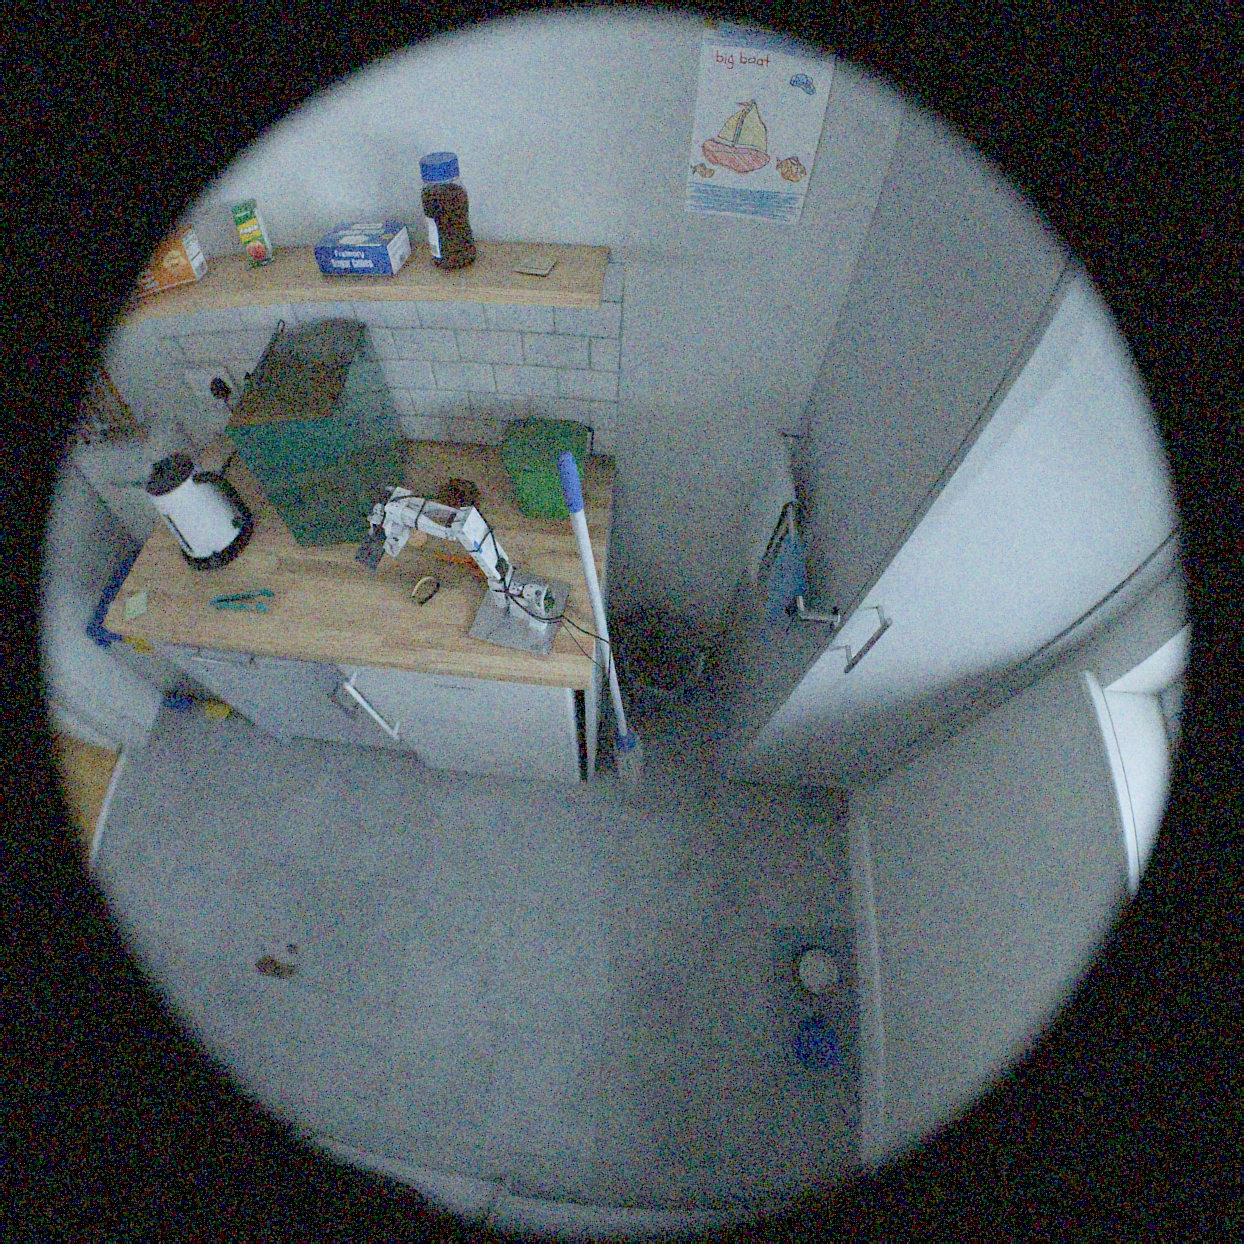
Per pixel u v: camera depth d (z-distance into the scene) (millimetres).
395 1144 1254
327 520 1094
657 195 831
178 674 1668
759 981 1523
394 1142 1257
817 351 1042
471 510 880
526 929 1581
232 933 1508
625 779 1753
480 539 905
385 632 1053
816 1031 1442
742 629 1610
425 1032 1420
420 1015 1442
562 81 692
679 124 734
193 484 992
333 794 1758
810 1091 1367
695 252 906
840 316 960
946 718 1175
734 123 721
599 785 1814
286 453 933
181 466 977
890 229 743
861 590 820
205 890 1565
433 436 1321
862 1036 1433
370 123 740
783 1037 1441
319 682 1288
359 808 1740
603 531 1204
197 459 1412
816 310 970
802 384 1111
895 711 1164
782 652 1195
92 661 1532
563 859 1690
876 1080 1300
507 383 1174
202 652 1194
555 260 866
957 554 706
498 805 1768
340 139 758
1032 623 824
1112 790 720
